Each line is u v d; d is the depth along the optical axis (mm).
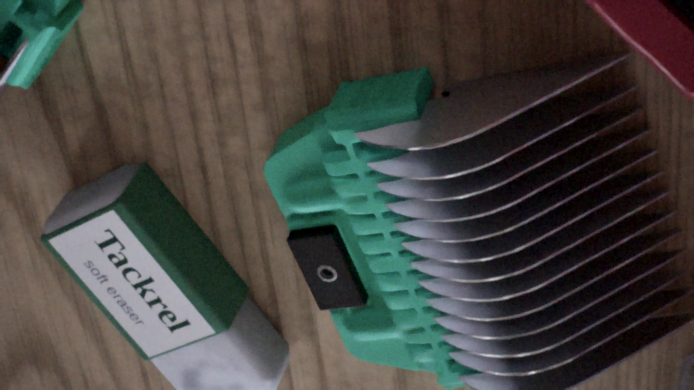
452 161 212
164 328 254
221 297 252
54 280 274
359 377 265
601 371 229
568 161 215
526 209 215
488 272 220
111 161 251
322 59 225
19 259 273
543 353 230
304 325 261
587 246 222
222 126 239
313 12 220
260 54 228
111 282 252
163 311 252
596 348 234
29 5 226
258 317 259
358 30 220
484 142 213
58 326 282
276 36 225
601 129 211
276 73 229
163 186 250
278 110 233
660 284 227
